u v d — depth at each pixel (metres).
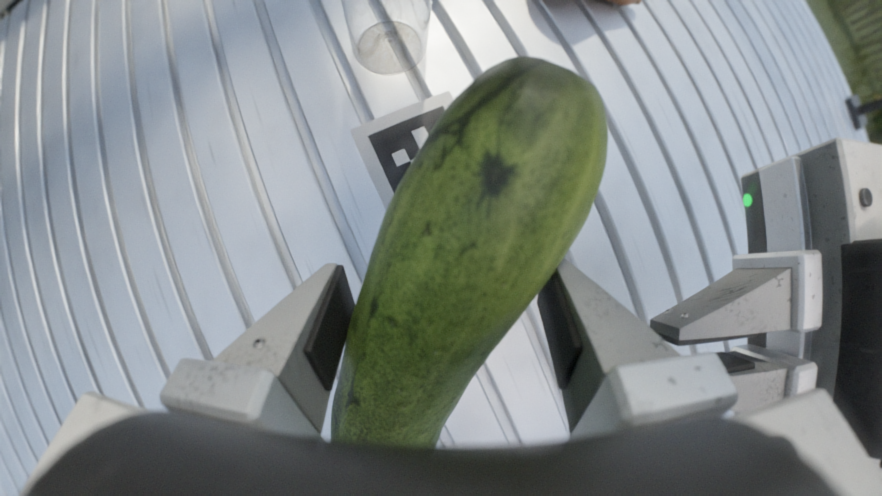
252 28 0.215
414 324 0.070
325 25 0.232
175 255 0.203
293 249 0.212
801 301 0.063
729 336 0.074
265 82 0.214
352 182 0.217
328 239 0.214
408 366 0.075
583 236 0.230
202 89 0.210
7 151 0.184
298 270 0.212
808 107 0.278
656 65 0.248
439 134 0.067
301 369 0.068
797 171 0.071
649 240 0.235
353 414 0.087
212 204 0.208
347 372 0.089
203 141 0.208
